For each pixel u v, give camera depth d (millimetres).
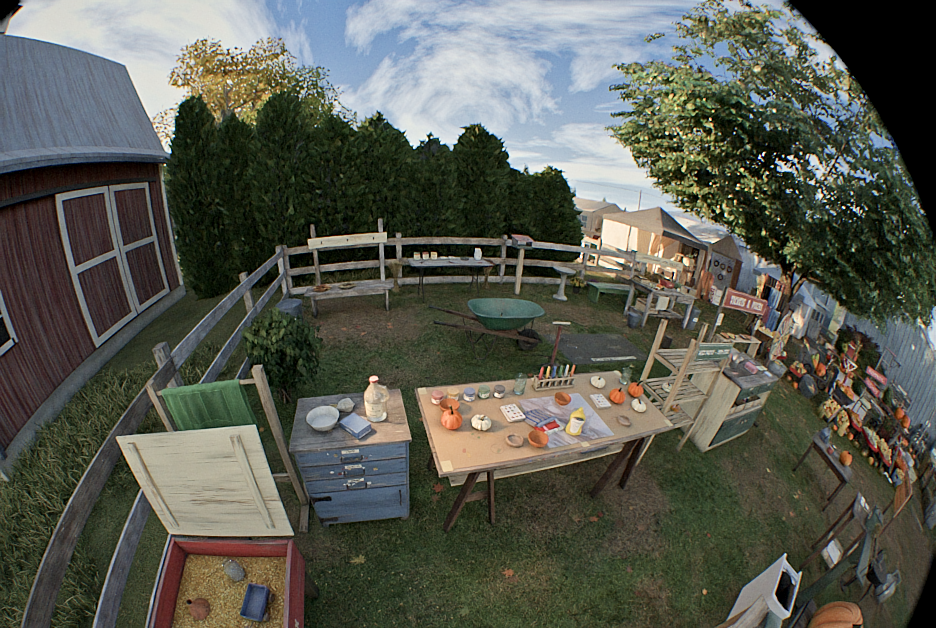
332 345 4330
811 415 2600
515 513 2132
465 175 5953
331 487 1785
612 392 1954
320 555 1896
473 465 1581
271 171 5124
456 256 6863
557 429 1744
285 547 1344
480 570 1790
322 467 1675
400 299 5808
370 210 6153
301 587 1307
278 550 1357
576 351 4154
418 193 5891
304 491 2153
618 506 2076
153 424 2905
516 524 2043
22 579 1035
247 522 1276
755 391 1976
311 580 1581
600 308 5784
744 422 2292
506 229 7033
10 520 1402
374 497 1893
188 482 1141
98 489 1102
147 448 1043
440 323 3604
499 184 6118
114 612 923
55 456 2289
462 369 3724
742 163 2883
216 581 1235
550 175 6310
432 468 2513
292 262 6442
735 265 7849
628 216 8269
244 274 3721
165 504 1168
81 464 2256
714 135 2869
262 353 2632
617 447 2144
